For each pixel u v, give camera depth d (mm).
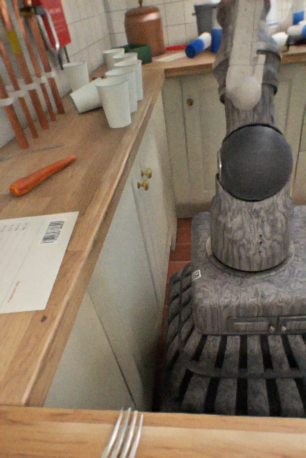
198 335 816
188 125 1613
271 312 666
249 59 295
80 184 623
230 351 787
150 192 1131
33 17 878
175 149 1700
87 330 522
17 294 401
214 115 1571
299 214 852
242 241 667
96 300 562
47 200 588
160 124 1455
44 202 584
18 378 310
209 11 1548
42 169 648
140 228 975
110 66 1276
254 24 288
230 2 614
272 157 566
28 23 917
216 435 250
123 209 786
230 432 251
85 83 1147
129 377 753
